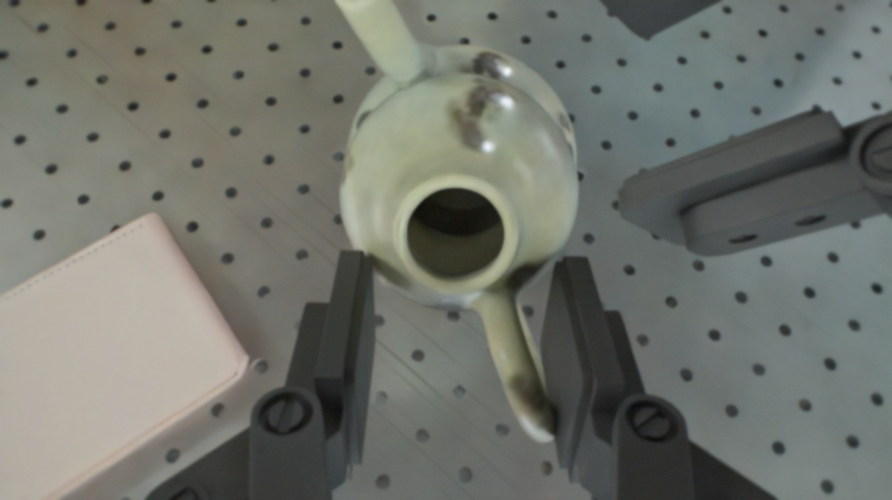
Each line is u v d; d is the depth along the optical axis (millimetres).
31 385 265
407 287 147
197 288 288
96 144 325
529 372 134
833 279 320
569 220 147
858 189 105
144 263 288
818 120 104
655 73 361
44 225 307
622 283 313
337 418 116
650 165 338
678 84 359
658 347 302
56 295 280
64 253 302
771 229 119
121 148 324
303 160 328
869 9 388
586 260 143
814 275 320
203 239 309
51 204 311
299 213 317
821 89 363
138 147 325
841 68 370
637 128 347
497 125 135
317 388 116
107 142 325
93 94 335
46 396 264
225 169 323
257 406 111
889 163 98
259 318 296
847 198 107
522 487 275
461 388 296
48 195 313
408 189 123
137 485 267
